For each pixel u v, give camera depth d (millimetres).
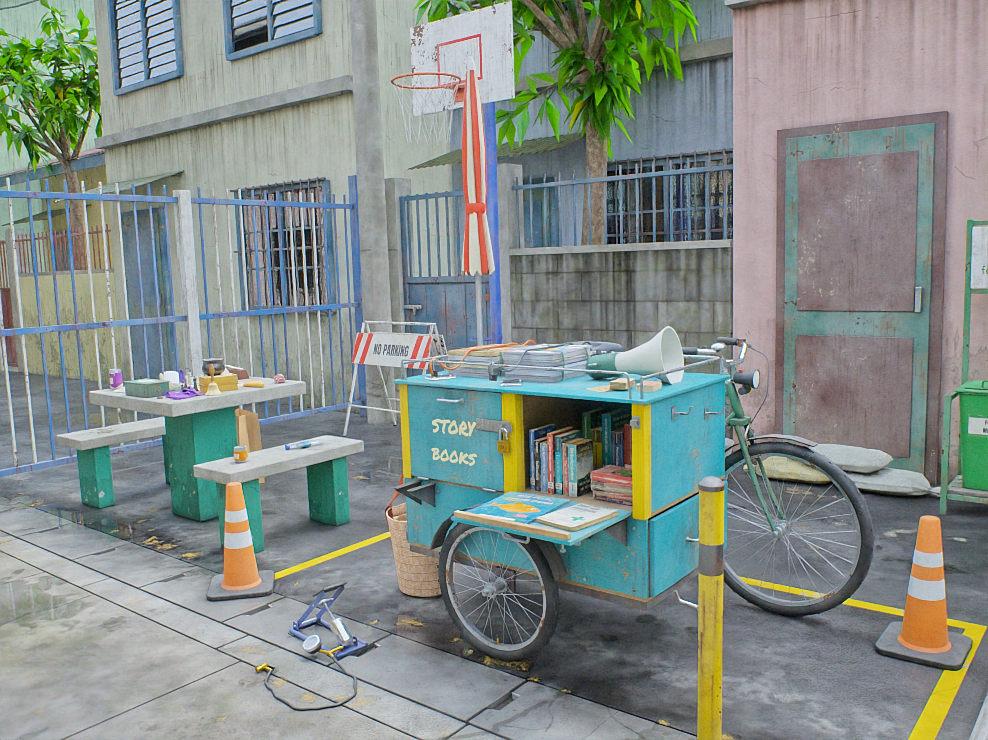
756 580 3526
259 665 2907
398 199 7308
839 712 2477
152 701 2673
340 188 7695
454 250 8537
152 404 4237
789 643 2939
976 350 4675
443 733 2447
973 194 4590
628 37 6036
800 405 5263
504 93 5625
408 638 3091
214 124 8759
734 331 5546
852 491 2950
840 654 2841
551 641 3027
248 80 8331
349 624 3227
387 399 7158
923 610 2789
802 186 5092
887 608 3192
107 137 9891
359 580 3683
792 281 5209
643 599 2600
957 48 4547
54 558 4076
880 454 4785
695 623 3133
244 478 3952
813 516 4363
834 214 4997
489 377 2820
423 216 8157
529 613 3278
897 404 4905
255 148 8386
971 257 4473
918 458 4875
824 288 5086
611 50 6049
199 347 6323
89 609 3434
